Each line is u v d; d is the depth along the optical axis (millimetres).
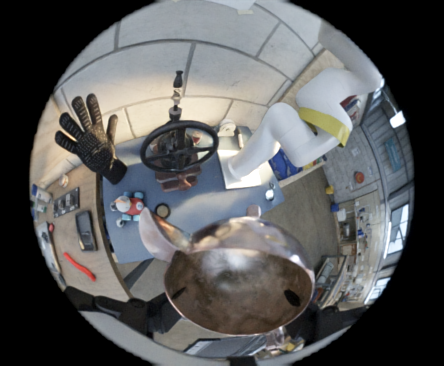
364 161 1422
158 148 225
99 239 213
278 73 287
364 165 1448
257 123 651
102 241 218
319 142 161
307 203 2010
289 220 1670
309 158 191
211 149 186
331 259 1864
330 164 2710
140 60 114
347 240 1905
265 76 306
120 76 120
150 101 275
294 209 1795
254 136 299
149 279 773
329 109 116
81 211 200
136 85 186
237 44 156
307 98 145
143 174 342
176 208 348
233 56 205
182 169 216
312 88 124
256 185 476
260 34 108
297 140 194
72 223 149
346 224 2073
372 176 1188
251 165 367
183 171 224
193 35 102
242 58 216
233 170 445
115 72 96
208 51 172
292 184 1993
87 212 206
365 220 1388
